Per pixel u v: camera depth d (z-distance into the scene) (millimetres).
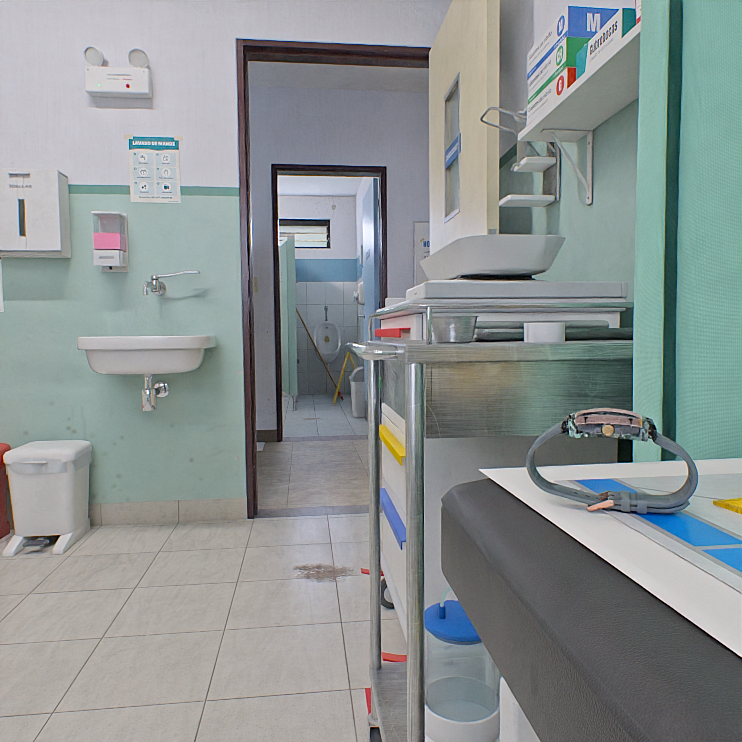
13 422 2614
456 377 733
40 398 2621
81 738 1265
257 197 4568
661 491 387
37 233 2460
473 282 1264
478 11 1958
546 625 246
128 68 2524
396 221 4702
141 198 2617
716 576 253
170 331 2668
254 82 4454
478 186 1992
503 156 2215
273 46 2643
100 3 2554
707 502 361
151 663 1551
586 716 209
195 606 1874
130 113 2593
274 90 4534
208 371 2698
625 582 258
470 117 2071
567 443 1322
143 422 2678
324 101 4582
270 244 4599
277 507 2933
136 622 1773
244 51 2675
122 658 1577
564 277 1715
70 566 2209
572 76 1356
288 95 4549
